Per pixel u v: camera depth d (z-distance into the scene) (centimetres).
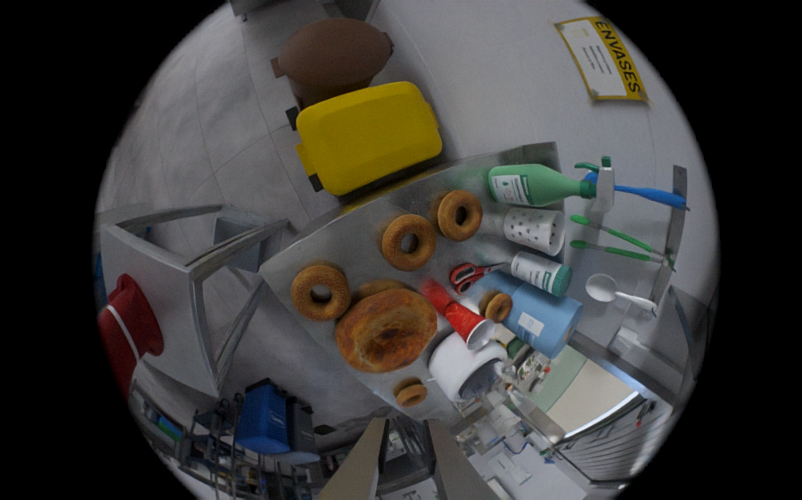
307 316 27.6
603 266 33.0
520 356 78.2
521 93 29.4
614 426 23.2
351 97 41.4
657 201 11.1
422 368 47.8
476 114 46.4
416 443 203.0
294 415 114.7
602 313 36.6
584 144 24.2
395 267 32.1
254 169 79.9
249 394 103.0
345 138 45.1
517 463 122.8
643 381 16.1
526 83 26.1
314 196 100.7
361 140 47.0
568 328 38.2
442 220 33.1
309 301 28.0
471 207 34.2
